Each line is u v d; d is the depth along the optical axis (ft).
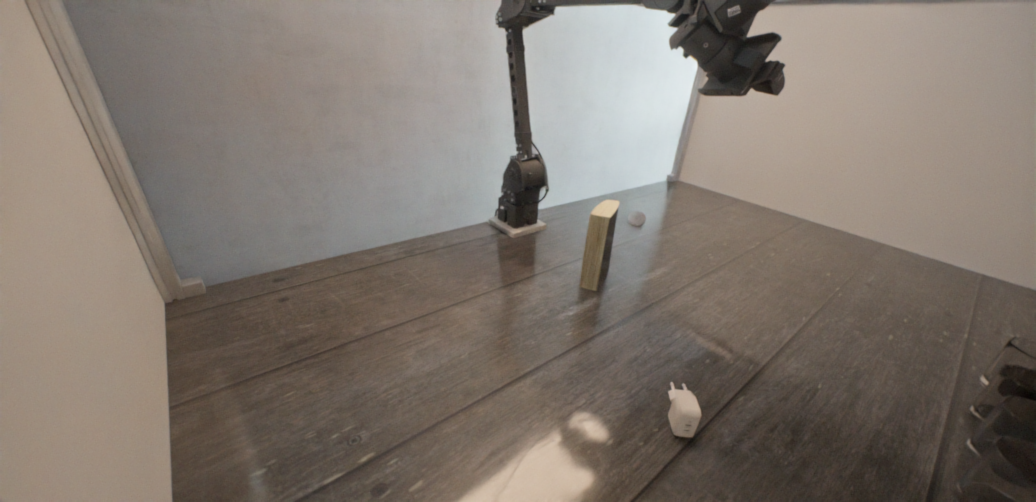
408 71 3.538
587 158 5.677
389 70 3.429
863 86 3.896
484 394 1.882
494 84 4.174
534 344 2.234
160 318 2.072
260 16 2.733
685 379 2.081
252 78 2.840
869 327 2.664
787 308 2.797
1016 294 3.285
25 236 0.965
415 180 4.020
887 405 2.030
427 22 3.475
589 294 2.752
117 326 1.393
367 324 2.273
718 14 1.752
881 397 2.079
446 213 4.439
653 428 1.785
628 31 5.178
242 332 2.130
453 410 1.785
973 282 3.425
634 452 1.668
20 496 0.662
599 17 4.754
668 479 1.572
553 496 1.474
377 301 2.479
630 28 5.180
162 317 2.125
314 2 2.897
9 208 0.934
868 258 3.709
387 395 1.831
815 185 4.419
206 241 3.055
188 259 3.025
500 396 1.879
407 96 3.622
